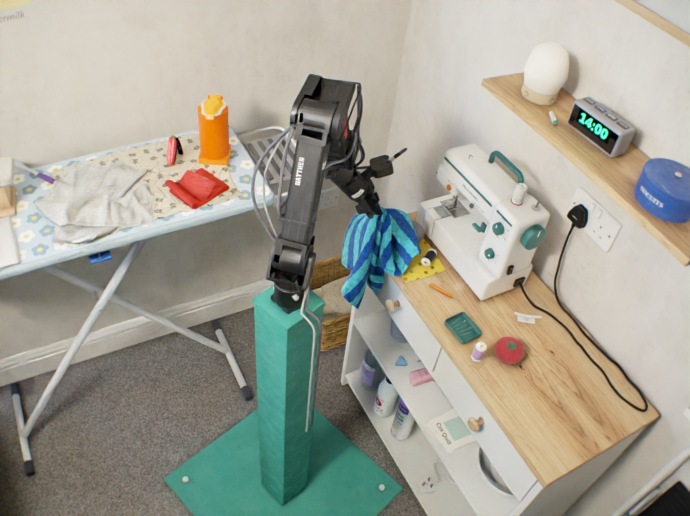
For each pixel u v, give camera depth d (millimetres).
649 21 1036
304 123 1021
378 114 1988
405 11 1747
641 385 1333
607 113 1123
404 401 1698
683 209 983
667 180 1001
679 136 1073
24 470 1791
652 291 1238
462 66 1611
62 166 1491
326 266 2312
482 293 1447
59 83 1408
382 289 1620
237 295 2264
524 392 1294
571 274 1459
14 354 1942
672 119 1076
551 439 1216
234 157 1571
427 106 1820
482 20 1480
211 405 2037
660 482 1302
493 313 1446
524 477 1235
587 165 1101
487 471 1539
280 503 1802
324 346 2205
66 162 1503
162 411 2001
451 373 1404
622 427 1247
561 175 1396
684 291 1159
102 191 1399
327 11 1629
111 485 1798
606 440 1222
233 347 2213
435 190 1916
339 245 2368
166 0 1396
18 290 1774
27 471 1763
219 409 2029
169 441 1927
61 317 1936
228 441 1937
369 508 1821
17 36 1277
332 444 1965
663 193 980
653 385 1298
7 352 1921
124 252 1882
